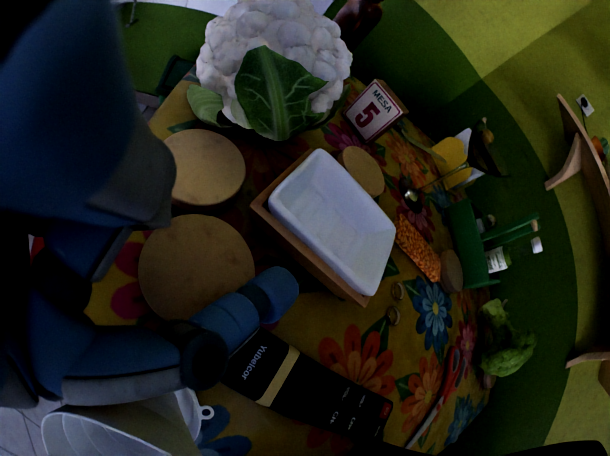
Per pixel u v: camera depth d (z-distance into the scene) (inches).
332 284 6.68
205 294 4.98
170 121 6.95
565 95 8.97
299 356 5.54
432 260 11.42
